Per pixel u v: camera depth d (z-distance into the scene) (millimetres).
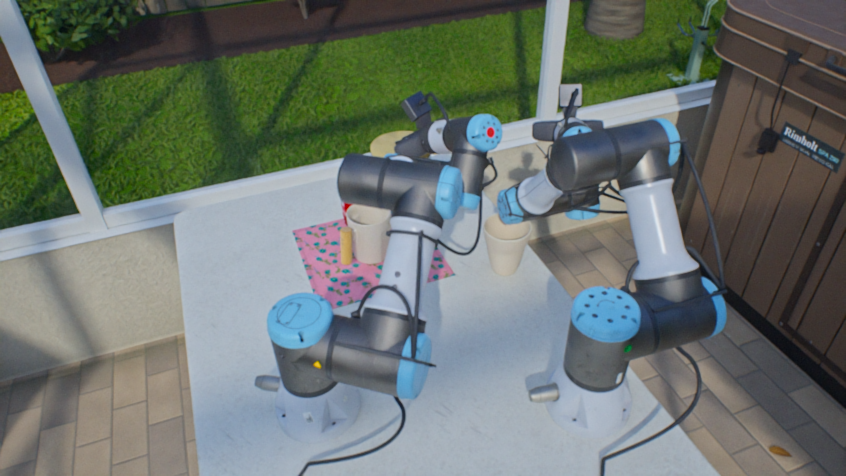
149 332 2069
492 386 988
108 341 2031
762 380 1896
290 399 890
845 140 1598
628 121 2280
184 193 1891
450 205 851
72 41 3664
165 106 3487
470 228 1317
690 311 848
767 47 1721
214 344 1075
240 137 3195
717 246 849
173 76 3811
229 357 1051
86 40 3839
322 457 896
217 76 3796
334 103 3489
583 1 4716
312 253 1264
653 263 867
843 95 1546
